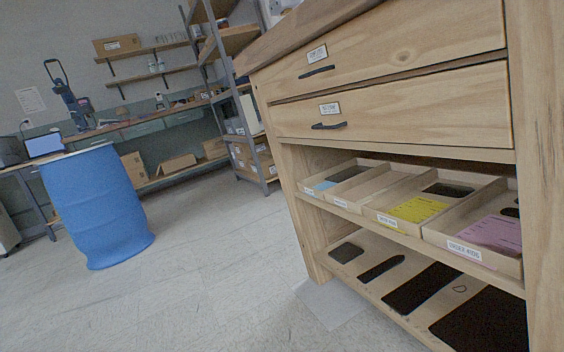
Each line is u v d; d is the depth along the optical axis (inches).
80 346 48.95
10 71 123.09
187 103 139.05
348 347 34.91
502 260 17.53
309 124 30.56
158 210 115.80
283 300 45.88
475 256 19.12
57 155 109.59
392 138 20.73
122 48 130.70
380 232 26.64
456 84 15.27
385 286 34.48
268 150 113.52
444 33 14.87
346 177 40.82
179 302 53.04
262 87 38.02
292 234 65.77
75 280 74.62
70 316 58.82
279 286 49.46
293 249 59.54
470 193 27.29
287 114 34.34
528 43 12.01
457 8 13.90
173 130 152.36
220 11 105.33
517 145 13.75
